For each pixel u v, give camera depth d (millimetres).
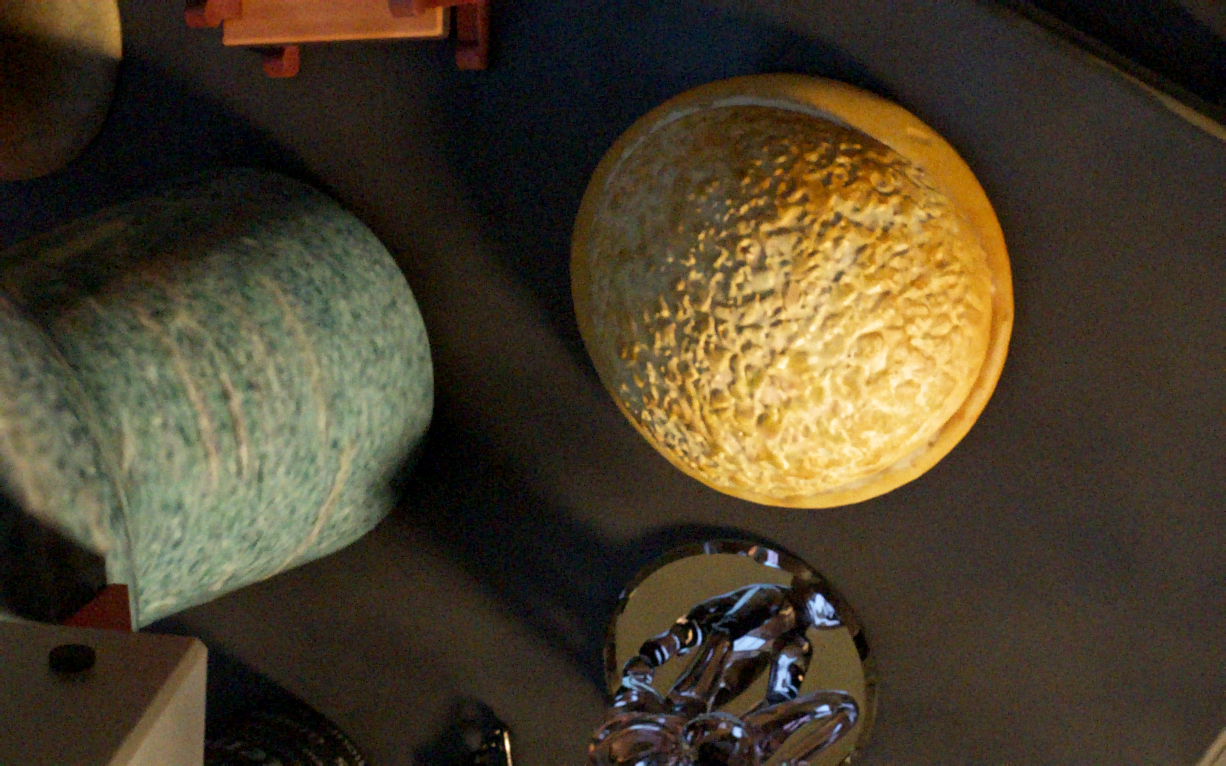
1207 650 409
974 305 390
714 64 421
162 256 399
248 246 419
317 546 446
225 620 516
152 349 374
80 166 498
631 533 459
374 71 455
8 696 215
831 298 380
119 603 283
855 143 391
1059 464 412
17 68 478
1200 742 415
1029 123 396
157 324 380
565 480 462
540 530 469
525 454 465
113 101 487
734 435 398
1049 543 417
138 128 487
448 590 484
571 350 453
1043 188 398
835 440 393
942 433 405
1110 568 413
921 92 404
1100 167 393
